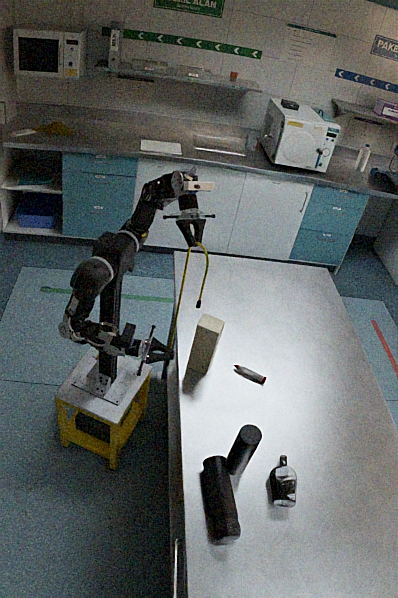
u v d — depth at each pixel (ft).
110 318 5.310
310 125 9.340
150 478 6.791
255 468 4.042
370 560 3.436
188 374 4.827
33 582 5.217
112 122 10.830
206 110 10.872
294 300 6.186
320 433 4.472
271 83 10.417
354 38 9.609
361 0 8.968
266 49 9.809
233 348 5.252
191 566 3.232
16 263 10.370
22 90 10.127
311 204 10.634
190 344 5.186
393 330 10.827
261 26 9.417
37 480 6.390
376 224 13.558
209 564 3.265
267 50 9.827
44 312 9.259
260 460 4.120
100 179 9.891
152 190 4.361
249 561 3.328
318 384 5.015
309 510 3.764
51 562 5.477
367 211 13.207
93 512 6.175
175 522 5.601
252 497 3.799
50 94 10.277
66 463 6.719
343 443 4.409
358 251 13.711
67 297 9.748
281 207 10.667
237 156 10.237
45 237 11.103
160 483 6.751
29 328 8.825
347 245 11.551
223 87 10.460
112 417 5.815
